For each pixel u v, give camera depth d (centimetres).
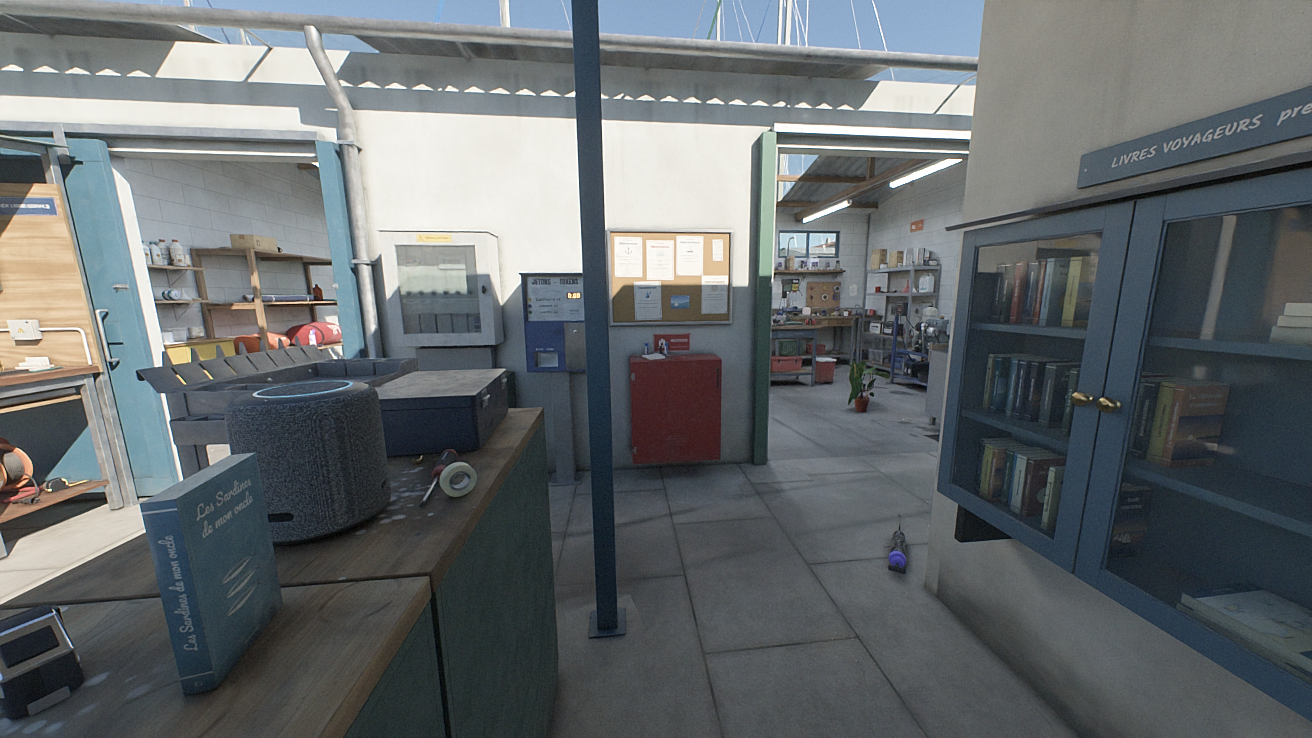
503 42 243.1
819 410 479.6
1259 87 87.7
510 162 277.8
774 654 155.1
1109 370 93.0
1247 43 89.2
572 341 277.4
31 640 35.7
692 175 292.8
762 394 318.4
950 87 304.0
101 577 52.8
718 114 288.3
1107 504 94.1
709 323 308.9
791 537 229.6
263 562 44.8
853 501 268.9
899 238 712.8
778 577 197.3
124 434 272.6
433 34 236.4
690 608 178.1
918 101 303.0
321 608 47.3
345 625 44.8
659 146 287.2
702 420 294.7
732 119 289.9
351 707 37.3
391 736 43.4
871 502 267.5
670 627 168.0
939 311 628.0
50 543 228.9
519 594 96.2
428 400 90.8
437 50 282.7
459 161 274.2
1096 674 121.3
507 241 285.6
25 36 237.7
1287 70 84.0
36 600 48.8
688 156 290.5
